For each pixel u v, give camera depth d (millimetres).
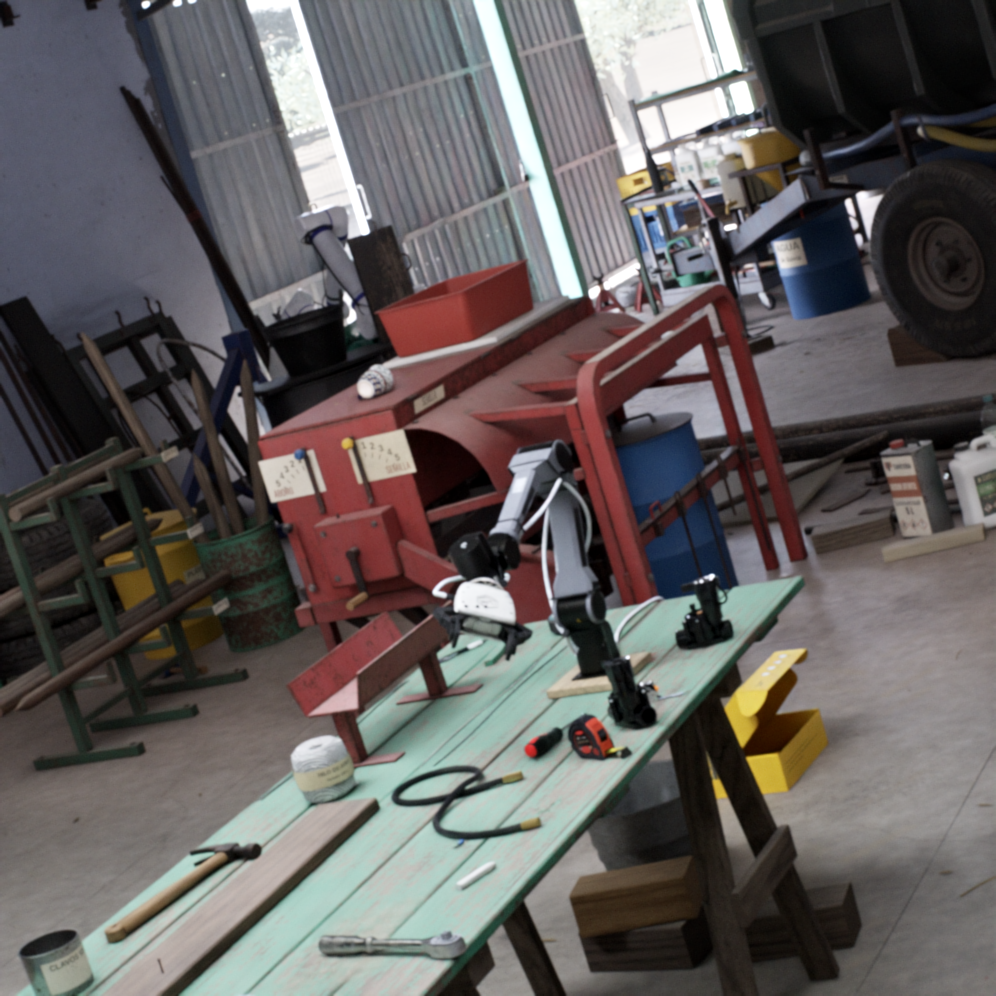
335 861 3606
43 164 11004
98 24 11608
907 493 7425
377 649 4346
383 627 4395
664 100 15256
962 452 7292
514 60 15912
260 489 8840
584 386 6442
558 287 16610
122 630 8223
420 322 7406
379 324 10237
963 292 10175
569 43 17567
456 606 3742
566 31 17560
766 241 12396
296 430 6729
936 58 10073
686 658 4137
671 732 3789
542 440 6818
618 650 4309
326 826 3719
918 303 10311
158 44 12479
